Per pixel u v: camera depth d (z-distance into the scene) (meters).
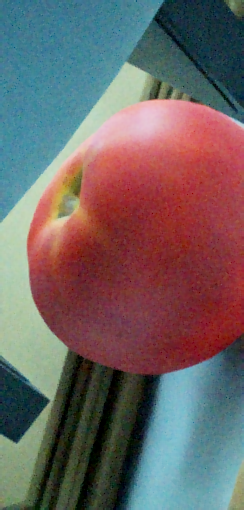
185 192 0.311
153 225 0.309
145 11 0.080
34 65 0.074
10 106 0.074
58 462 0.367
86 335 0.326
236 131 0.329
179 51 0.103
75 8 0.075
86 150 0.331
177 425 0.362
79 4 0.075
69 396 0.376
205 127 0.323
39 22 0.073
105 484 0.366
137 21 0.080
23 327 0.412
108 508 0.367
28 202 0.460
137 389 0.381
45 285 0.330
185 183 0.311
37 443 0.365
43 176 0.457
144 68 0.118
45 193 0.345
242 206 0.317
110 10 0.077
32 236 0.342
